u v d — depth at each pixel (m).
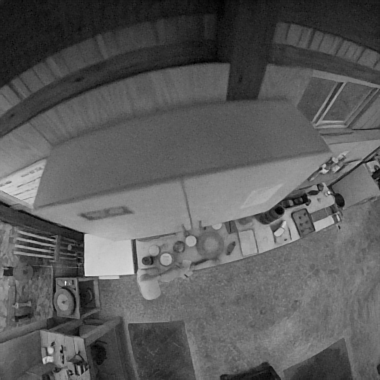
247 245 1.294
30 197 0.753
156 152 0.414
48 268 1.428
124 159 0.413
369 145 0.999
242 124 0.446
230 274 1.901
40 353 0.749
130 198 0.402
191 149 0.409
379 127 0.992
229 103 0.505
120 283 1.919
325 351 1.120
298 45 0.418
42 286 1.233
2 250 0.890
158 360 1.365
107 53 0.402
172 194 0.429
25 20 0.172
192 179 0.374
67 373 0.691
